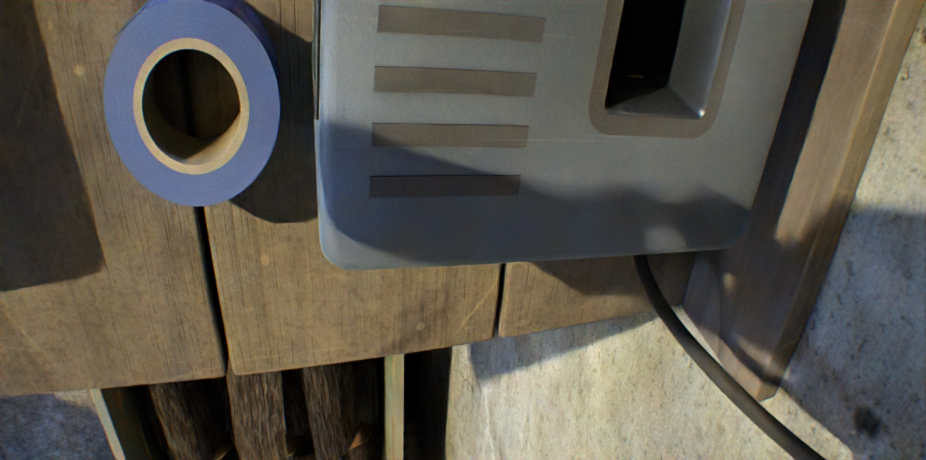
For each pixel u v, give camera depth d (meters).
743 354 0.266
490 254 0.163
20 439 1.163
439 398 1.119
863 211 0.214
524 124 0.147
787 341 0.245
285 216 0.225
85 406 1.174
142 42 0.163
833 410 0.232
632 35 0.196
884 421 0.206
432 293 0.263
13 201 0.188
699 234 0.182
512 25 0.134
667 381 0.368
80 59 0.175
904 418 0.197
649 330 0.388
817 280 0.231
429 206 0.151
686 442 0.348
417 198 0.149
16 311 0.207
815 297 0.237
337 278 0.245
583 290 0.289
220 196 0.193
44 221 0.195
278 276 0.237
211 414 0.921
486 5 0.131
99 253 0.208
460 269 0.261
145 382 0.241
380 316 0.261
